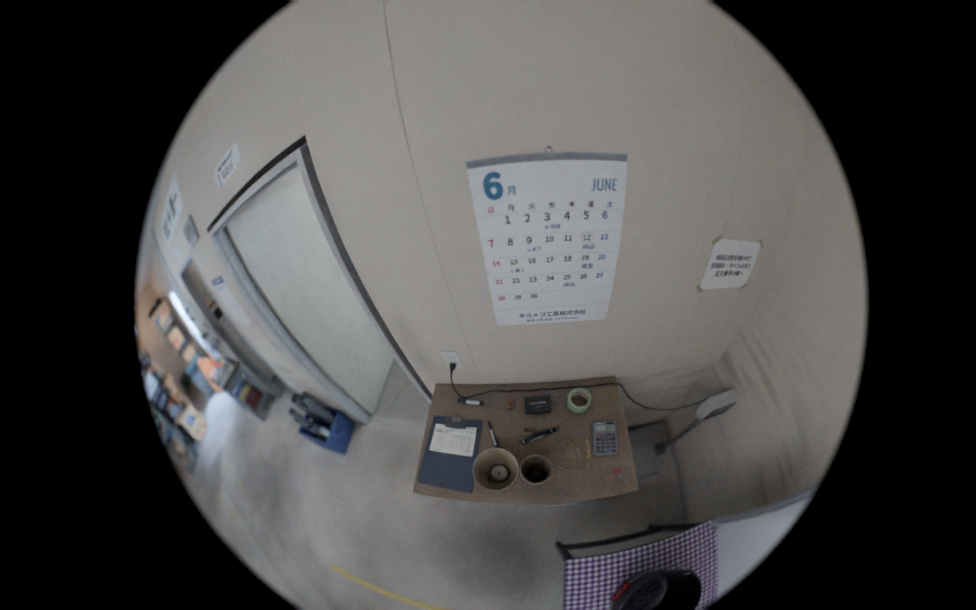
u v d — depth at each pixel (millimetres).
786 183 319
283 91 272
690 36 167
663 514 931
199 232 511
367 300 785
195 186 341
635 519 978
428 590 703
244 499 830
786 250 446
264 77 207
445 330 849
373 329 2092
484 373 1024
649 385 1089
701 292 669
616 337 835
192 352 1706
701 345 865
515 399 998
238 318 961
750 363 689
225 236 633
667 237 556
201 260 635
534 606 598
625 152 429
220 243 604
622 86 324
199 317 1079
